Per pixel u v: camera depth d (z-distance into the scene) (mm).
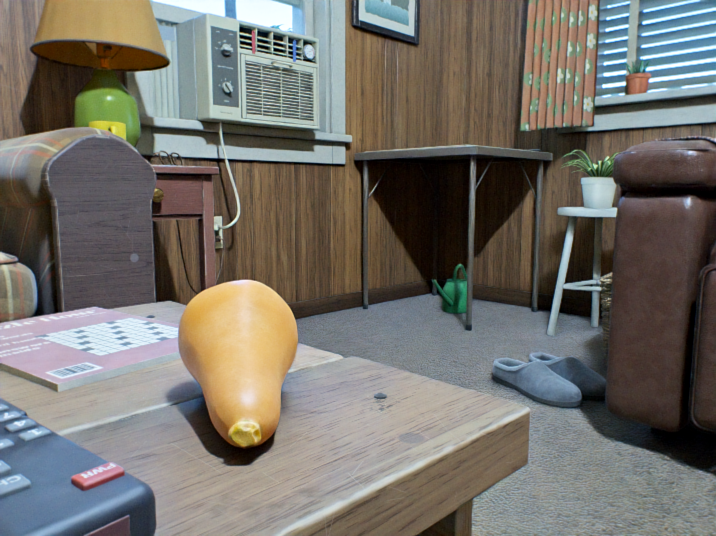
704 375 1035
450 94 2821
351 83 2467
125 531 186
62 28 1393
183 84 1995
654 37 2226
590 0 2176
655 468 1100
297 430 292
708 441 1219
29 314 852
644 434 1254
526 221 2593
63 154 857
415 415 312
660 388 1120
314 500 226
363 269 2552
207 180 1522
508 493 1008
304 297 2398
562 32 2259
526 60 2383
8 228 1014
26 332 470
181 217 1487
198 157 1990
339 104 2409
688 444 1205
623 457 1145
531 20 2369
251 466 254
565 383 1433
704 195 1098
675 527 907
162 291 1958
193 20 1914
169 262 1966
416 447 273
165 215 1457
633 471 1088
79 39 1382
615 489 1022
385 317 2404
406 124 2735
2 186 960
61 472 202
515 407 324
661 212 1090
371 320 2348
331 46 2356
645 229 1113
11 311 825
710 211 1092
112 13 1421
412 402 331
